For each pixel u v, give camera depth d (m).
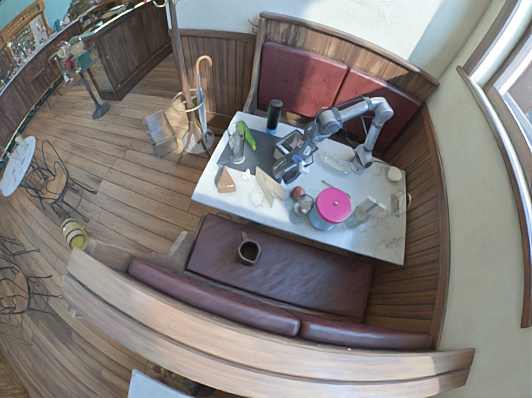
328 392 0.290
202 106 1.371
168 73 2.318
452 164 0.754
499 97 0.482
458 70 0.648
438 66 0.818
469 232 0.575
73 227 1.230
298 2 0.797
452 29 0.560
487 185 0.516
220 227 1.171
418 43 0.761
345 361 0.318
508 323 0.262
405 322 0.759
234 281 1.071
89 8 1.770
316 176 1.051
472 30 0.478
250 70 1.334
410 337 0.515
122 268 0.491
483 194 0.533
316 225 0.921
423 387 0.290
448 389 0.280
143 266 0.508
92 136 1.813
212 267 1.082
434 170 0.868
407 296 0.828
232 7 0.887
